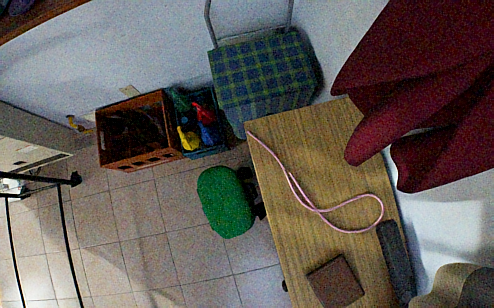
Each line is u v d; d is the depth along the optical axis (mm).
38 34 596
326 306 475
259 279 1283
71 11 579
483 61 143
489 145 181
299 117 573
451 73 169
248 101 806
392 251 470
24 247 1280
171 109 1277
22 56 642
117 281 1264
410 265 507
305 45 945
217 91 813
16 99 830
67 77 852
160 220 1341
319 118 573
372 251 515
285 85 817
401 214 543
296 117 573
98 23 668
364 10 473
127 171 1344
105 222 1332
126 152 1323
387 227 481
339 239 521
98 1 590
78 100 1039
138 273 1278
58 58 734
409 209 503
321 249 517
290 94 823
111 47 797
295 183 544
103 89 1034
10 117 822
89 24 656
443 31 153
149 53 911
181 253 1307
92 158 1406
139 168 1353
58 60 743
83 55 776
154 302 1246
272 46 845
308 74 825
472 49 129
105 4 610
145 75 1048
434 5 161
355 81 327
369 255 513
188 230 1332
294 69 829
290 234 523
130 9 667
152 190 1373
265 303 1255
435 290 303
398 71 220
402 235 521
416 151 373
